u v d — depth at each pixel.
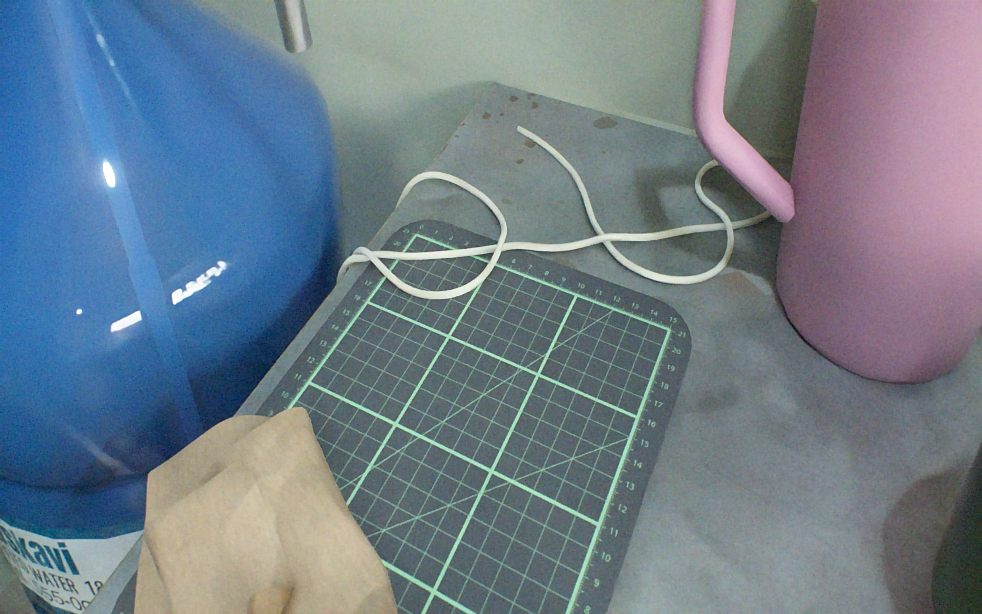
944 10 0.270
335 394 0.363
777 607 0.292
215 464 0.312
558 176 0.472
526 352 0.375
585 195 0.452
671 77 0.490
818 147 0.336
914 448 0.335
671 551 0.308
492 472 0.331
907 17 0.280
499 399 0.357
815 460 0.333
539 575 0.300
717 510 0.319
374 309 0.399
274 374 0.378
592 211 0.443
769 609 0.292
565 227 0.441
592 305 0.394
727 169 0.362
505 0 0.522
